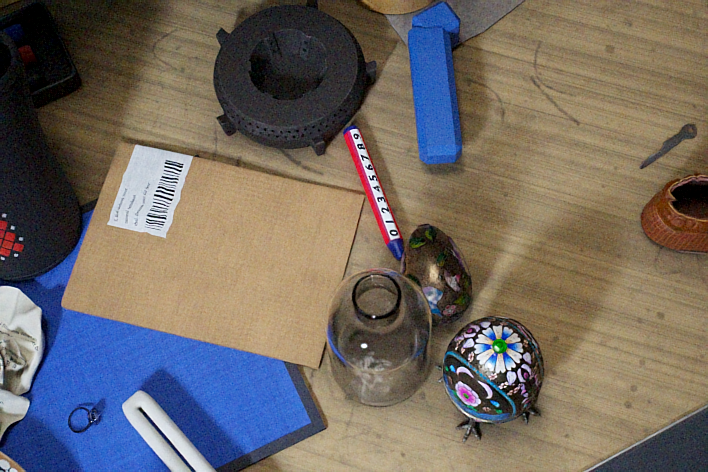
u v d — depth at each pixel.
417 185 0.908
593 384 0.841
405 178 0.910
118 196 0.906
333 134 0.916
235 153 0.924
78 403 0.846
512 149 0.917
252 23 0.927
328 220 0.895
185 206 0.900
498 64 0.947
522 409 0.773
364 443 0.830
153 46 0.966
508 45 0.954
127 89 0.951
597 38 0.953
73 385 0.851
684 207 0.889
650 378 0.841
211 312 0.865
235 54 0.916
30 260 0.851
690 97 0.929
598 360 0.848
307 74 0.932
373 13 0.971
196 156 0.921
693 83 0.934
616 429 0.827
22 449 0.834
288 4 0.977
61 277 0.885
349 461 0.826
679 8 0.962
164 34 0.970
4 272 0.860
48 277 0.885
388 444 0.829
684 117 0.922
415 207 0.900
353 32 0.964
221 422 0.836
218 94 0.913
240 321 0.862
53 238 0.852
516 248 0.884
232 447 0.829
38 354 0.844
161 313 0.867
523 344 0.742
